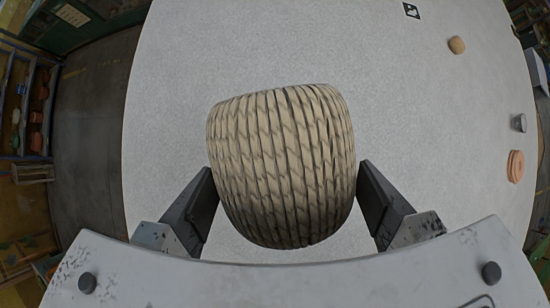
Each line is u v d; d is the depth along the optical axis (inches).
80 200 46.72
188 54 13.57
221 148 2.83
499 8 13.84
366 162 3.57
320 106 2.77
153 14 13.75
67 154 47.26
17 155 27.29
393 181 13.22
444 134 13.30
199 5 13.71
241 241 13.16
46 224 41.75
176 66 13.55
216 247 13.15
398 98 13.39
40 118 40.13
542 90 19.54
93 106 47.66
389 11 13.63
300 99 2.64
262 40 13.56
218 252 13.13
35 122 37.66
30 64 28.04
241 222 3.11
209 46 13.57
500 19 13.75
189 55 13.56
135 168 13.34
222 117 2.78
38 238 33.18
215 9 13.68
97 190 46.82
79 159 47.17
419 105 13.37
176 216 2.47
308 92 2.71
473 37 13.59
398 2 13.66
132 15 40.63
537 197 45.32
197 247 2.86
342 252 13.09
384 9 13.63
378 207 2.80
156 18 13.72
